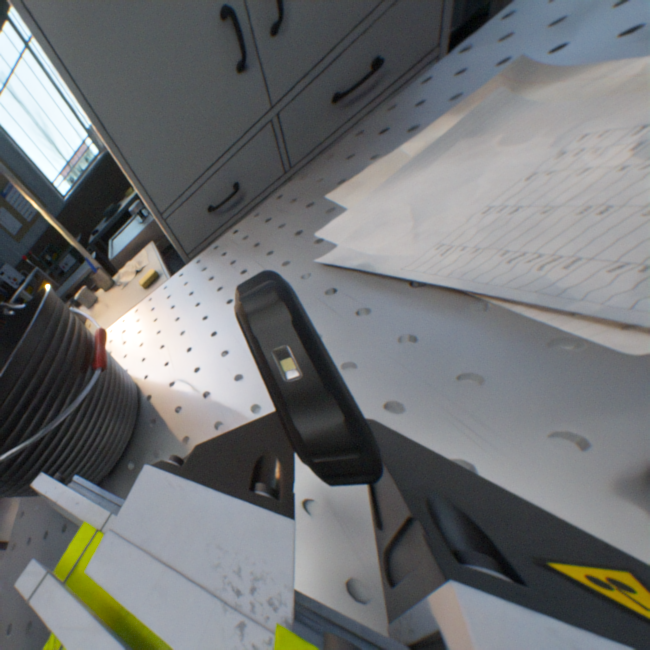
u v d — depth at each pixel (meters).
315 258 0.326
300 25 0.549
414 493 0.057
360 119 0.679
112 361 0.378
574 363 0.148
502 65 0.299
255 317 0.062
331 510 0.183
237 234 0.496
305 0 0.526
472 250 0.212
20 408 0.228
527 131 0.236
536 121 0.236
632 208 0.165
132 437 0.371
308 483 0.201
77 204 3.008
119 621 0.052
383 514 0.066
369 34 0.570
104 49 0.542
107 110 0.609
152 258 1.067
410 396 0.189
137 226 1.445
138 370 0.462
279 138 0.685
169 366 0.406
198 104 0.619
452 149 0.276
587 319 0.153
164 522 0.059
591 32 0.250
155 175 0.713
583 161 0.196
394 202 0.291
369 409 0.201
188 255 0.892
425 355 0.196
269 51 0.571
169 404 0.357
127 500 0.066
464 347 0.184
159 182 0.726
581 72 0.234
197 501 0.061
